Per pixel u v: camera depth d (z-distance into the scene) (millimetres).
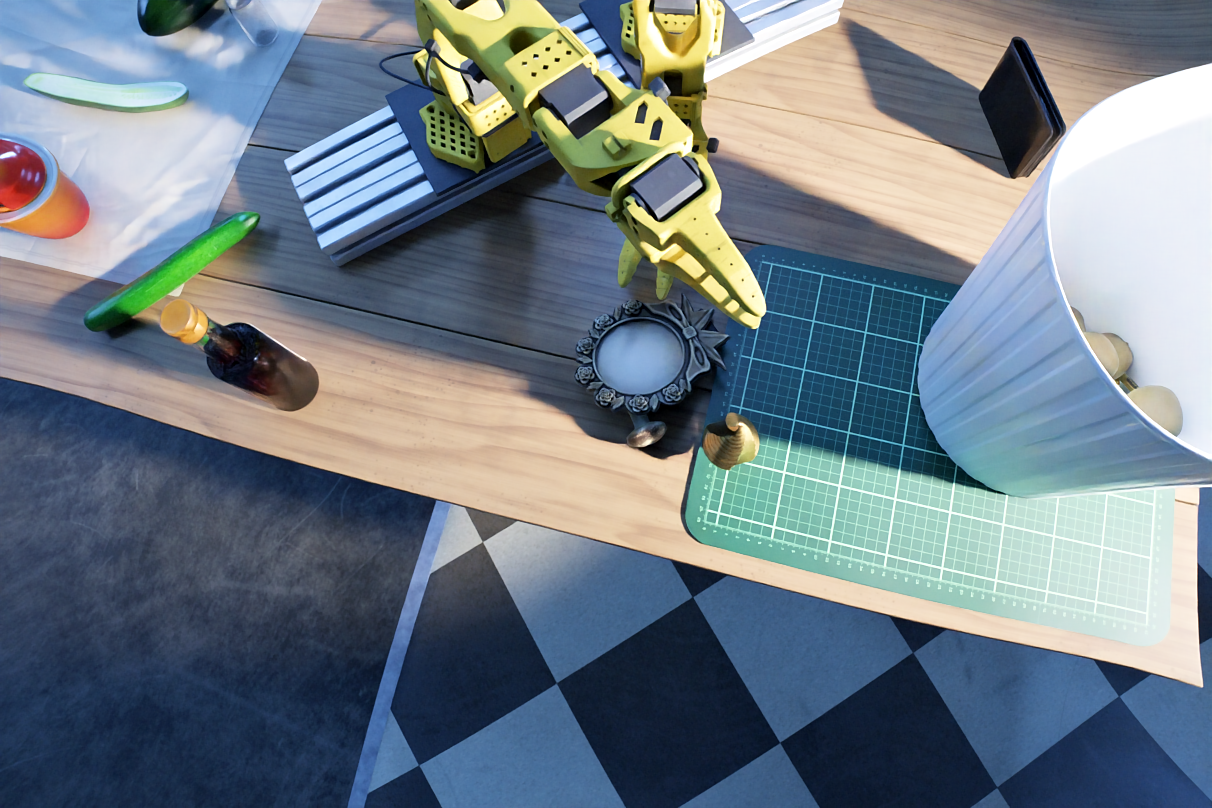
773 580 597
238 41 782
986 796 1203
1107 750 1214
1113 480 434
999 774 1212
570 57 391
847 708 1259
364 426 648
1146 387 525
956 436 571
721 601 1319
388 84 751
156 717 1295
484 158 667
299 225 709
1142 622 570
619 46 696
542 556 1355
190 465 1431
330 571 1363
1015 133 664
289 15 788
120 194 732
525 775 1251
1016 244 416
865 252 675
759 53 733
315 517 1392
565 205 702
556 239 692
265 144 739
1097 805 1192
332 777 1258
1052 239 566
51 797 1271
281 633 1333
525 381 654
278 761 1267
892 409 630
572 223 696
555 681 1293
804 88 728
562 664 1301
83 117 762
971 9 753
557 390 650
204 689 1307
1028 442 469
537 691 1290
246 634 1335
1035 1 754
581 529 615
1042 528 596
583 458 632
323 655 1320
